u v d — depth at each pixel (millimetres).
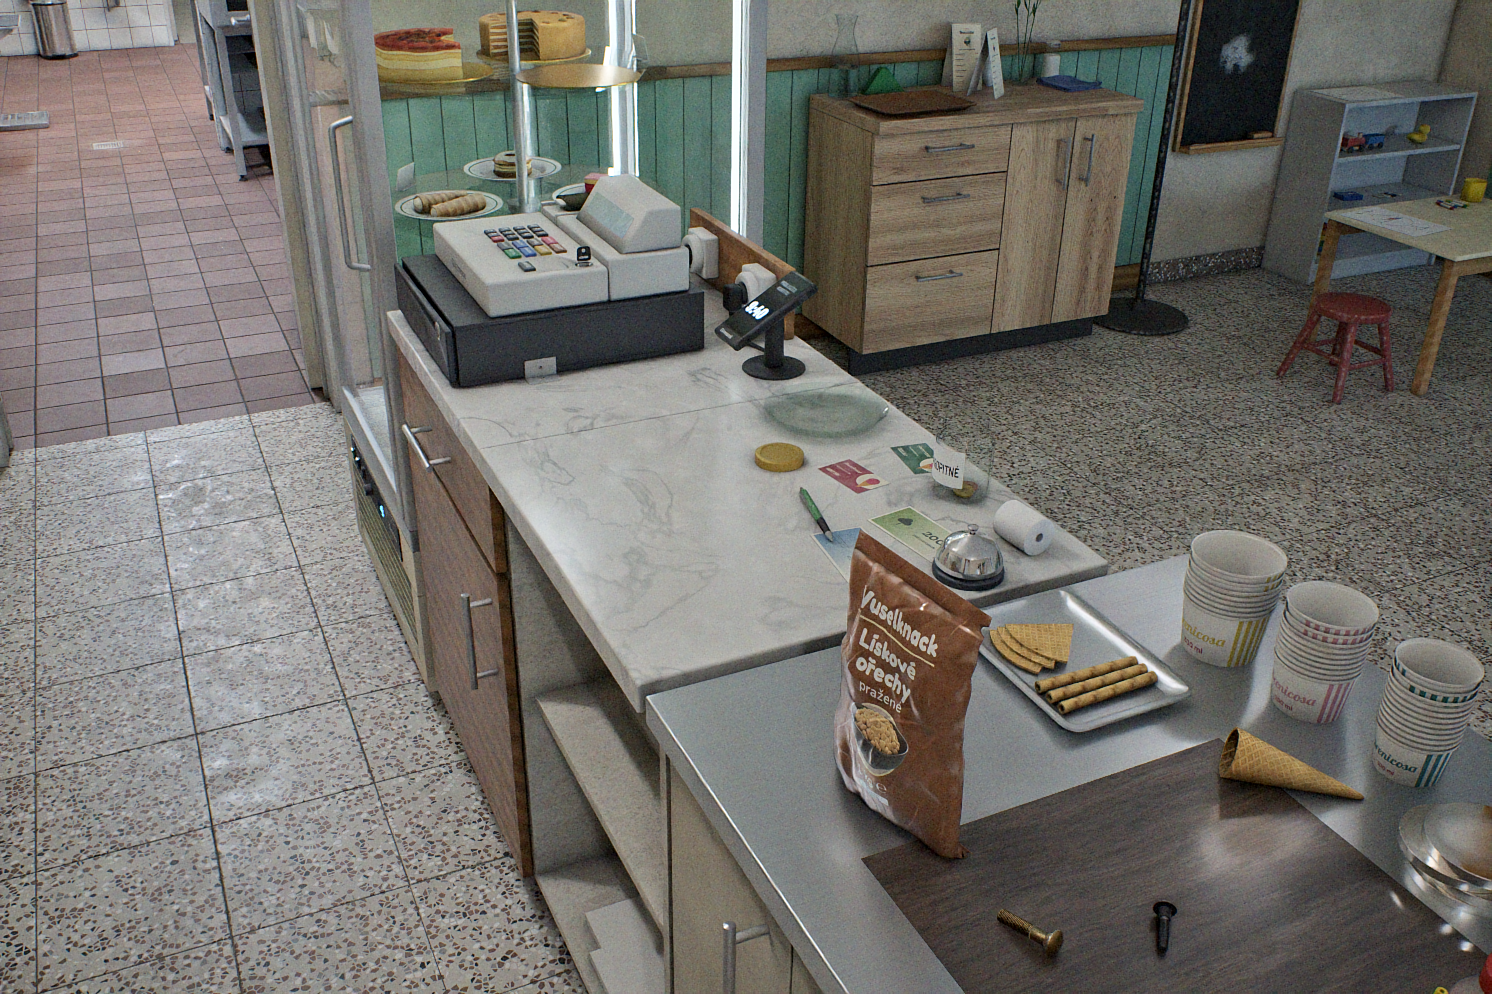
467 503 2008
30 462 3756
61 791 2523
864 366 4408
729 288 2172
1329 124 5075
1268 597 1334
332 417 4055
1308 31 5092
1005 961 1024
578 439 1843
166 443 3877
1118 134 4354
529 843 2168
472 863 2374
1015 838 1146
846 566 1548
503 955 2186
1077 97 4312
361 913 2263
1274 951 1035
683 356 2122
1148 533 3489
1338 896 1089
